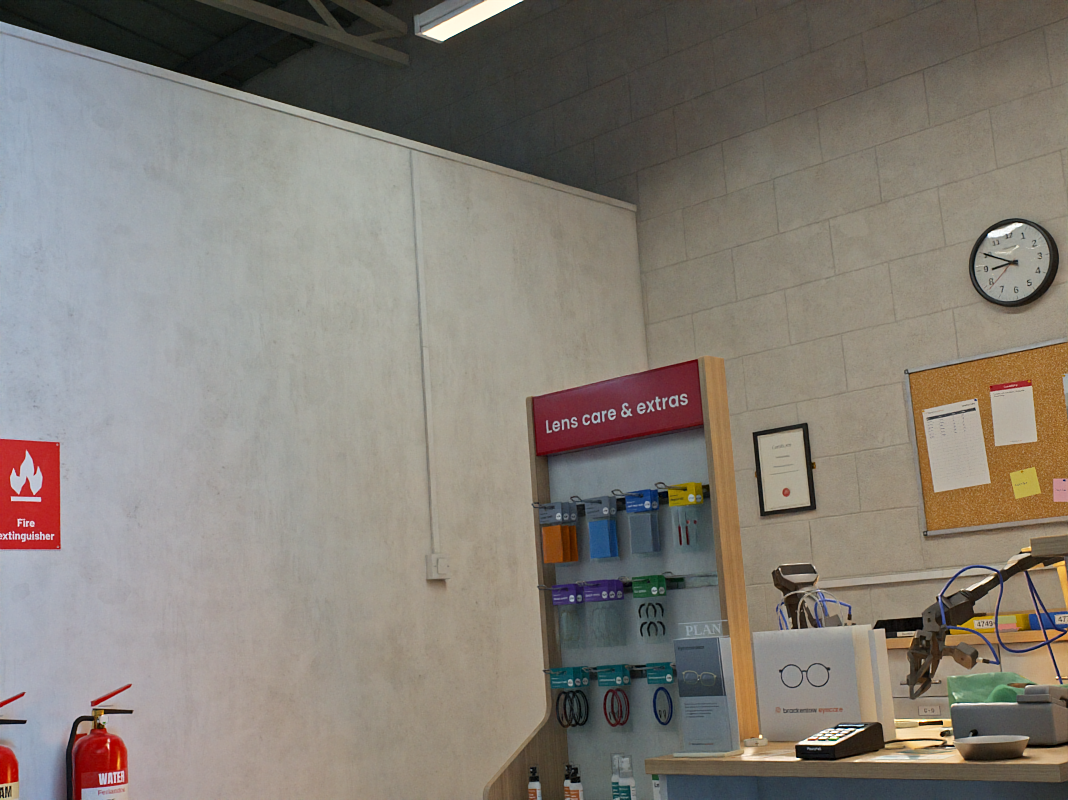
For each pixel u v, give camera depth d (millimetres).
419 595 4623
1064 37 4636
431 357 4852
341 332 4567
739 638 2897
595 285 5598
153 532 3928
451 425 4867
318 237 4564
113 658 3773
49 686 3626
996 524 4644
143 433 3959
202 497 4067
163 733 3845
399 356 4740
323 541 4367
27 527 3652
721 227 5559
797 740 2749
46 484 3712
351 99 7302
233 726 4013
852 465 5061
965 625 4305
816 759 2360
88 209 3951
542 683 4984
